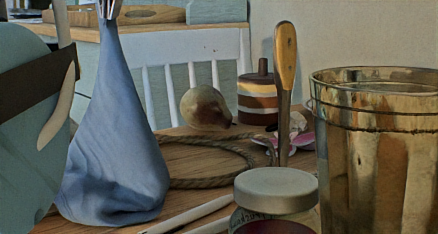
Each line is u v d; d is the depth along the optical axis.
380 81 0.339
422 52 1.064
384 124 0.253
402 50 1.103
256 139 0.698
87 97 1.372
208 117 0.764
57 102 0.228
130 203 0.493
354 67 0.337
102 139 0.518
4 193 0.190
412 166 0.256
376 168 0.262
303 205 0.334
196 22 1.384
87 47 1.314
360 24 1.185
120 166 0.516
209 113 0.762
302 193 0.333
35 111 0.210
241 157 0.665
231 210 0.501
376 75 0.339
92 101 0.519
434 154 0.254
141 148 0.498
